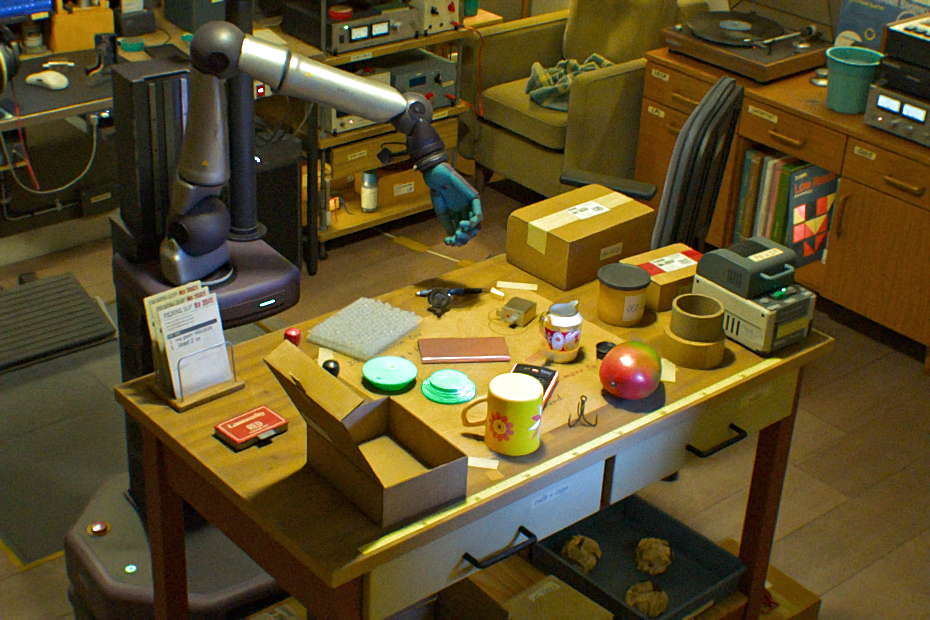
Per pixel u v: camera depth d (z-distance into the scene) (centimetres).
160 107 266.3
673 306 250.3
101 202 469.4
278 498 212.5
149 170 270.4
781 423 268.0
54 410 386.8
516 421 222.1
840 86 420.3
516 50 505.7
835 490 370.4
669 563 293.9
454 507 212.4
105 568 290.9
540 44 512.4
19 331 407.2
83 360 410.0
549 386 240.4
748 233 456.9
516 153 494.6
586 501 233.2
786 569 341.1
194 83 249.8
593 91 461.1
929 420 402.0
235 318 270.1
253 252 282.3
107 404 390.6
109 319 421.4
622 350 238.2
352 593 207.1
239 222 286.1
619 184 369.9
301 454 222.7
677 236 318.1
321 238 465.4
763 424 260.2
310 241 455.8
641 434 233.7
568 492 228.9
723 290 257.9
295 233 453.3
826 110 425.4
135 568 290.9
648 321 265.1
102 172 470.2
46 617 314.7
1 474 360.2
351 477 210.7
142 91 262.8
